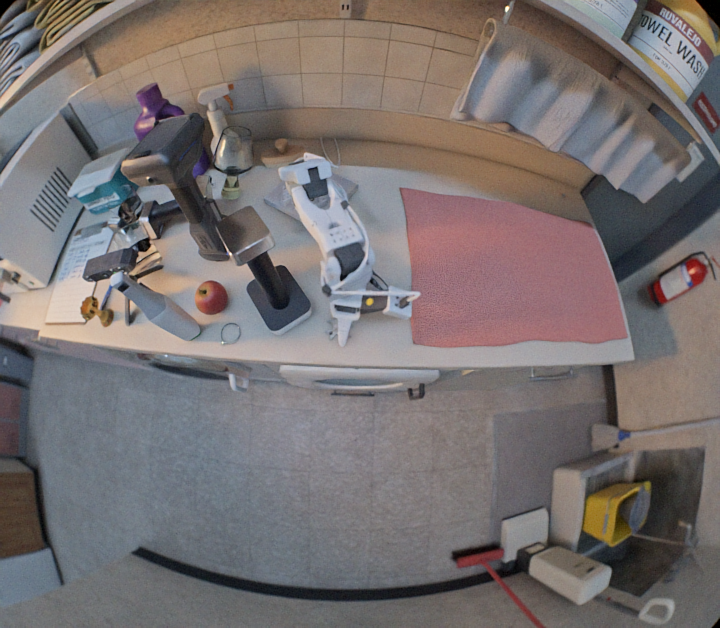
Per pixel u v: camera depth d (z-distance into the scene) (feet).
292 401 4.289
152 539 3.177
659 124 0.639
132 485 3.491
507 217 1.988
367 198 1.948
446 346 1.591
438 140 2.133
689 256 2.207
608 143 0.954
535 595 2.262
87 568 2.462
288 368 2.325
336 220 1.119
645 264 3.385
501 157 2.194
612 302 1.815
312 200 1.643
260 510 3.658
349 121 2.003
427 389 3.949
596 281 1.870
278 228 1.817
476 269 1.788
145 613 1.485
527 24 0.916
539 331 1.663
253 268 1.247
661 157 0.816
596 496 3.045
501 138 1.982
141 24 0.776
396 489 3.911
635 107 0.642
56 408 3.683
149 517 3.331
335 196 1.157
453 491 3.918
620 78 0.903
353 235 1.076
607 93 0.668
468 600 2.651
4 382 2.757
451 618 2.279
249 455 3.950
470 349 1.611
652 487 2.579
